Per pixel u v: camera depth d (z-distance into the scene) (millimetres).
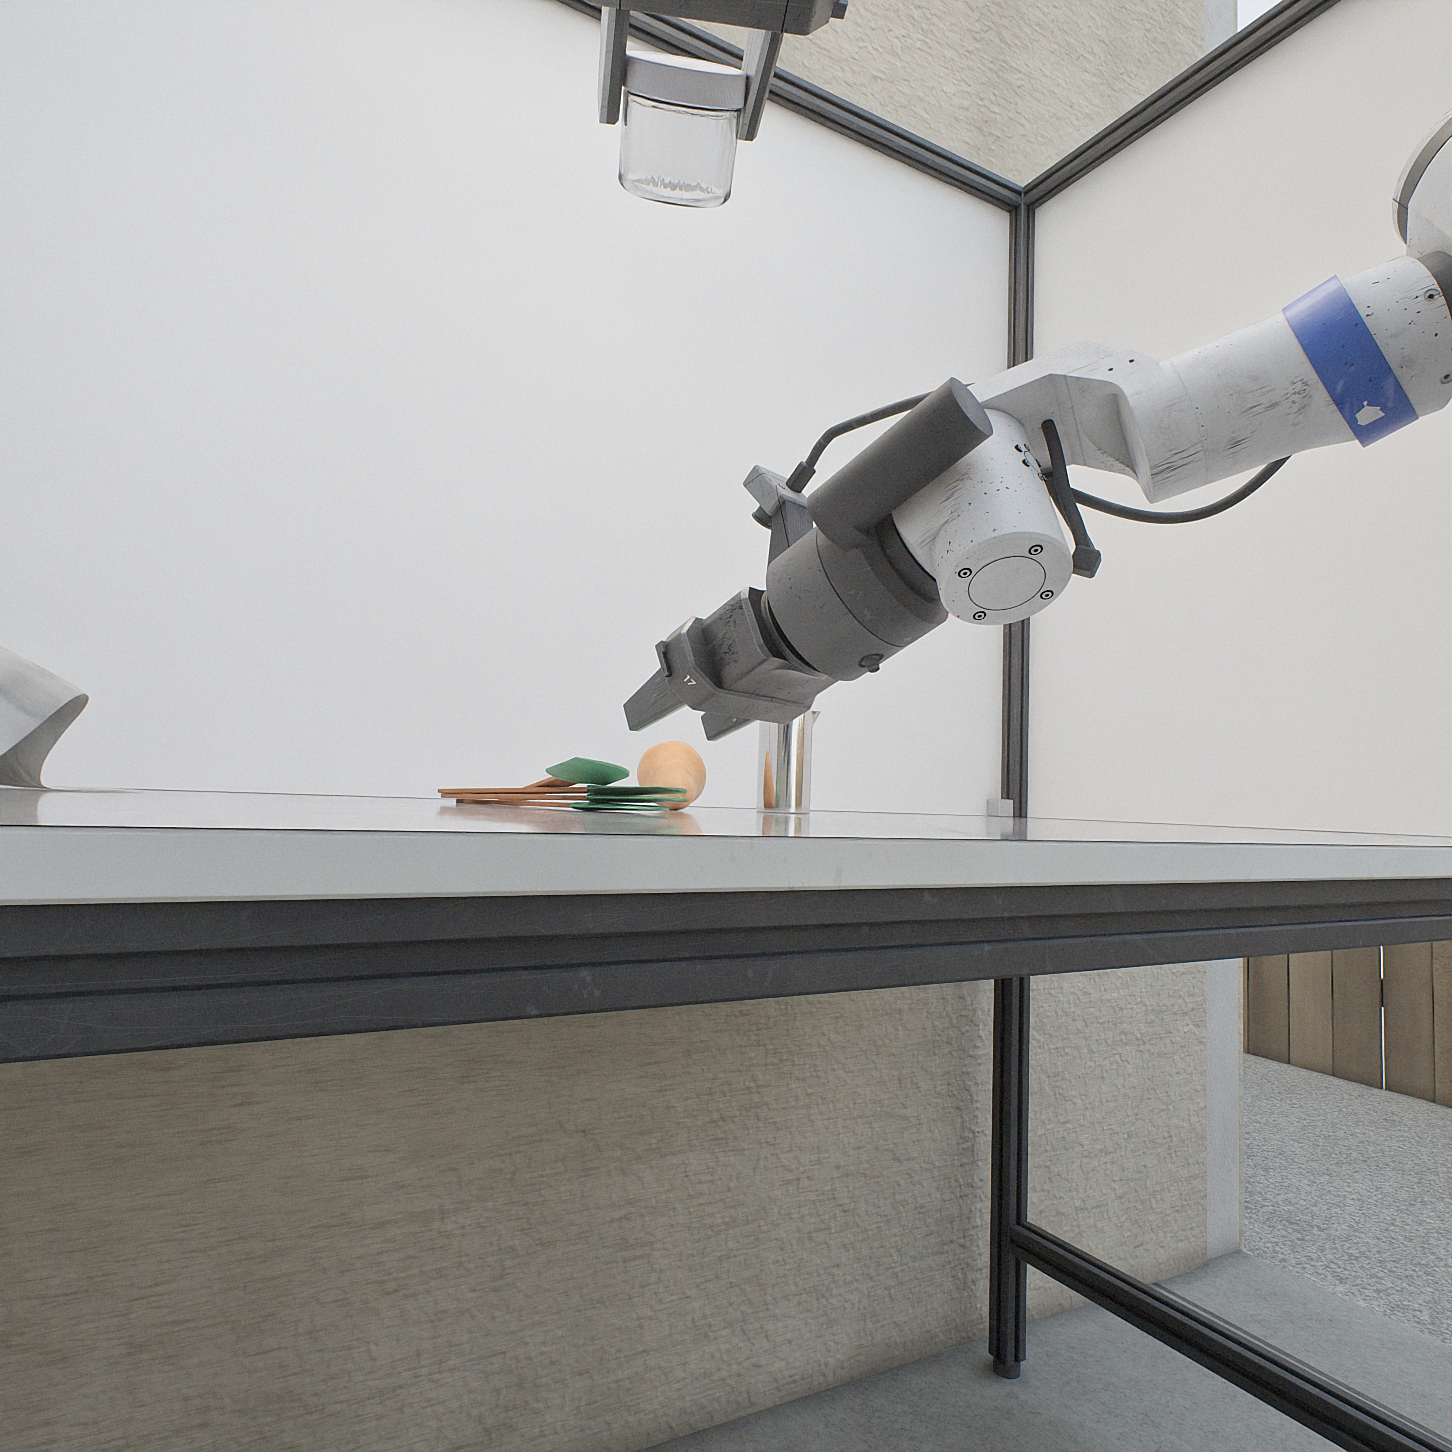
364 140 1051
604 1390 1178
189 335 956
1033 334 1532
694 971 319
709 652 569
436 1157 1095
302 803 564
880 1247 1390
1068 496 476
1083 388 474
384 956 279
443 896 271
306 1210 1027
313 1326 1025
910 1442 1228
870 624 512
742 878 319
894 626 512
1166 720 1270
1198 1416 1303
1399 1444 932
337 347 1026
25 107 897
